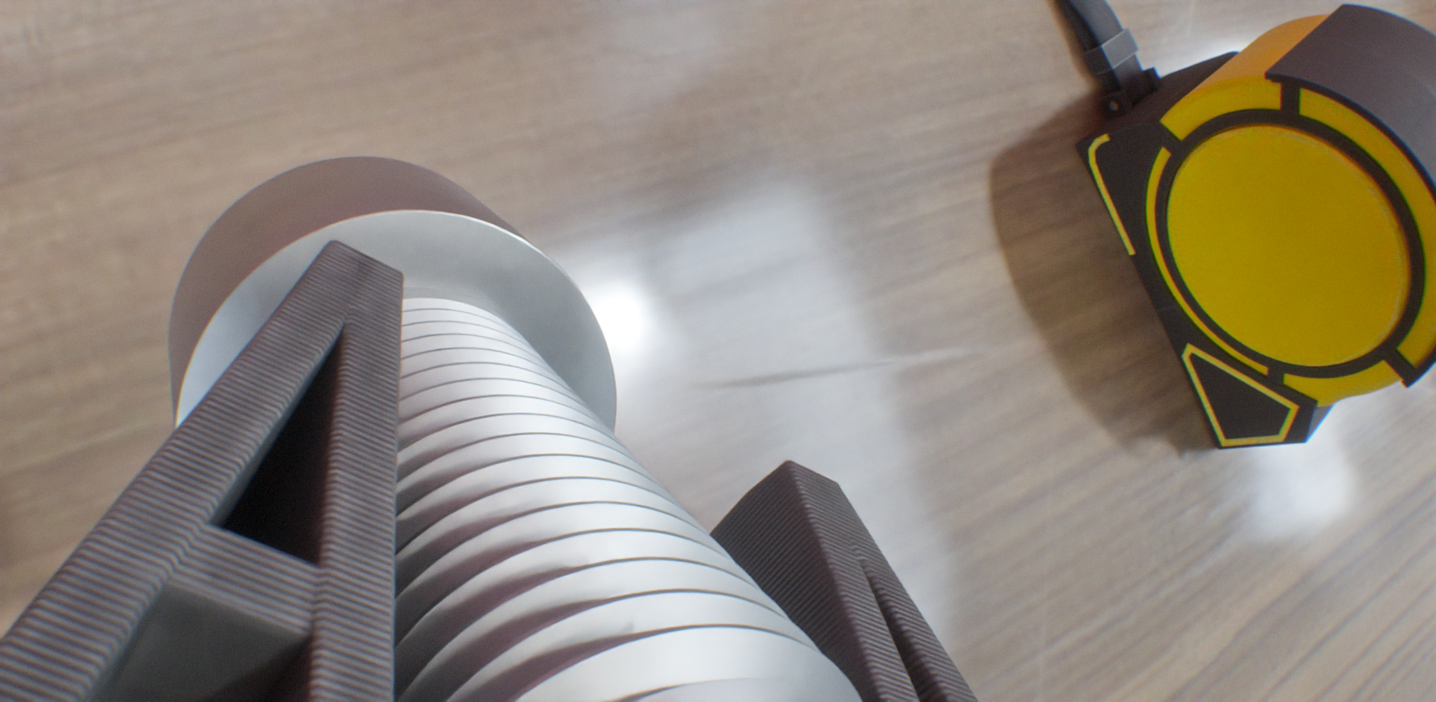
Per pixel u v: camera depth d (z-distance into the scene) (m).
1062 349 0.255
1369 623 0.308
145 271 0.166
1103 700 0.251
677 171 0.212
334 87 0.183
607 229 0.204
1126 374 0.265
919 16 0.246
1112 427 0.261
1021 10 0.262
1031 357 0.250
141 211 0.167
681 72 0.215
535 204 0.198
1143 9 0.285
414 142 0.189
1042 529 0.247
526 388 0.062
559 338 0.082
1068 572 0.249
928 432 0.234
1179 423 0.273
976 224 0.247
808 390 0.221
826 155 0.229
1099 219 0.266
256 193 0.087
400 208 0.074
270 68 0.178
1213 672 0.271
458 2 0.195
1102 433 0.259
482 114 0.195
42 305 0.158
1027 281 0.252
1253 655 0.279
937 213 0.242
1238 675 0.275
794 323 0.221
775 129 0.224
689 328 0.210
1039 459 0.248
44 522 0.155
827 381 0.223
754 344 0.216
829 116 0.231
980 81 0.252
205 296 0.076
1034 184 0.257
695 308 0.211
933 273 0.239
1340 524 0.304
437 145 0.191
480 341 0.068
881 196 0.235
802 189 0.226
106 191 0.164
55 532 0.156
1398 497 0.322
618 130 0.208
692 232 0.213
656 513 0.050
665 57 0.214
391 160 0.091
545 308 0.080
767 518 0.065
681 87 0.215
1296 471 0.295
